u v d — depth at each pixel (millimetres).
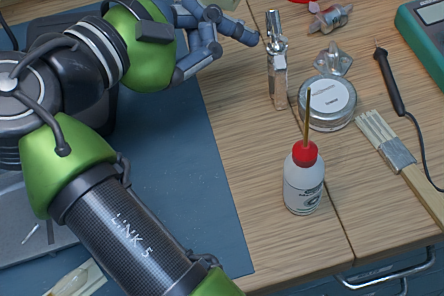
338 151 517
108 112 535
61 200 325
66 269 479
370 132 513
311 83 533
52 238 492
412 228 463
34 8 702
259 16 639
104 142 351
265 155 525
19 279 479
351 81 565
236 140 540
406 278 693
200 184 512
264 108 559
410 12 563
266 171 515
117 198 335
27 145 320
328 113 509
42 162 318
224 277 334
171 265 326
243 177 514
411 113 532
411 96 544
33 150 319
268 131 541
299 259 460
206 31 448
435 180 487
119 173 362
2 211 521
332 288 670
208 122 554
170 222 493
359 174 500
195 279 324
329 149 520
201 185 512
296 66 587
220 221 487
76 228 331
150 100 581
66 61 350
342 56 581
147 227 334
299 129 539
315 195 444
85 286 458
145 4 410
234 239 475
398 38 591
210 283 318
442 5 562
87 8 684
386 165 502
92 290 462
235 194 505
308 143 397
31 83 334
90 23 383
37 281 476
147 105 578
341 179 500
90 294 461
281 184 505
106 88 411
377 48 570
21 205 522
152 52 403
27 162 320
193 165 526
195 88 583
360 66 575
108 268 329
